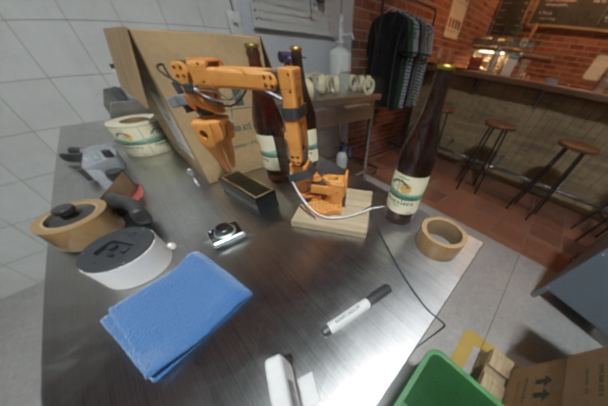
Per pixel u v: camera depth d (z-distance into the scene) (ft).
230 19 3.566
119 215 1.267
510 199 7.542
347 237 1.354
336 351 0.849
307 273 1.121
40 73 2.545
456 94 8.016
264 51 1.469
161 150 2.024
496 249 5.456
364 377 0.789
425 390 2.191
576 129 6.201
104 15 2.664
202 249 1.183
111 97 2.478
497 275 4.795
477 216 6.526
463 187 7.905
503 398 2.639
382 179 7.818
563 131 6.432
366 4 5.319
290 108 0.957
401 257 1.263
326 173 1.986
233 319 0.908
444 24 8.021
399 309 1.010
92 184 1.574
